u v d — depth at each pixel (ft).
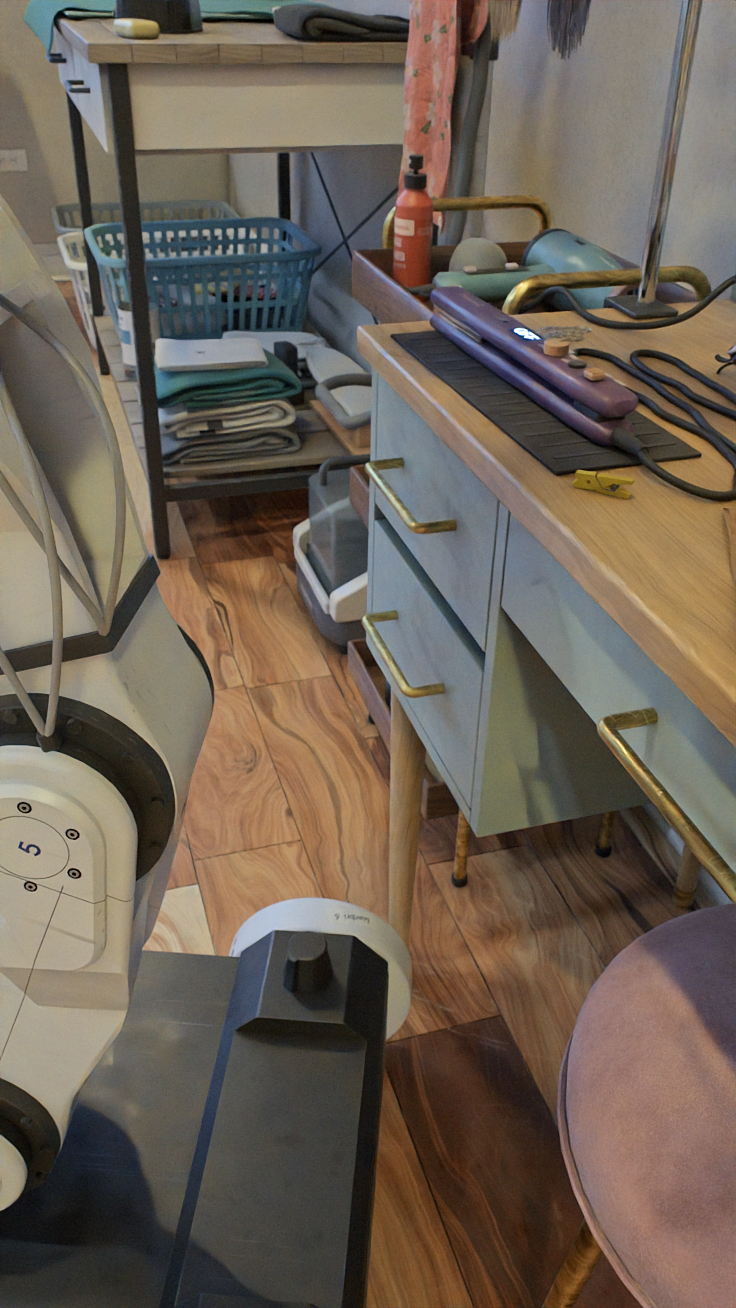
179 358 7.010
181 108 5.863
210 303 8.911
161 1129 3.109
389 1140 3.705
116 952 2.145
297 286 9.373
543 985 4.272
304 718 5.725
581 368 2.403
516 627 2.519
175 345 7.220
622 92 4.672
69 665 1.937
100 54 5.560
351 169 8.432
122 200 5.985
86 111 6.849
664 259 4.540
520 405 2.539
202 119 5.920
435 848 4.911
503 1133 3.735
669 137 2.989
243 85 5.893
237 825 5.015
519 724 2.682
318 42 5.887
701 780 1.757
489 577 2.504
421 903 4.626
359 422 5.635
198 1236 2.783
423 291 4.087
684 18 2.845
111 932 2.115
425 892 4.680
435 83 5.136
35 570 1.838
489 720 2.646
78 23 6.739
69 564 1.826
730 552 1.949
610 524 2.036
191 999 3.492
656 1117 2.117
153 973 3.577
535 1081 3.909
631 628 1.824
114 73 5.664
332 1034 3.283
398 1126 3.749
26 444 1.598
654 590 1.826
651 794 1.690
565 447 2.326
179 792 2.106
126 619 1.972
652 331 3.093
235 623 6.521
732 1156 2.033
